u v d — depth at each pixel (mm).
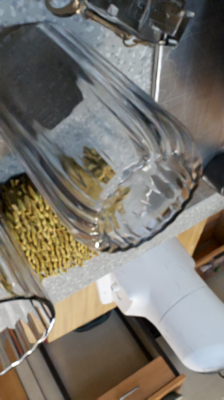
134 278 632
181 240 802
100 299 768
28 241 258
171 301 594
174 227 415
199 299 587
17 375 1899
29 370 1896
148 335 1736
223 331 553
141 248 405
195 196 380
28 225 241
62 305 699
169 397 1610
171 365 1650
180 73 250
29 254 265
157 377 1618
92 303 766
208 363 556
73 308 733
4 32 176
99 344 1987
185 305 583
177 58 239
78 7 158
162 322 601
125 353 1955
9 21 174
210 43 247
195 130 303
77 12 158
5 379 1887
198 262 1951
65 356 1950
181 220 413
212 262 2017
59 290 368
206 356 549
